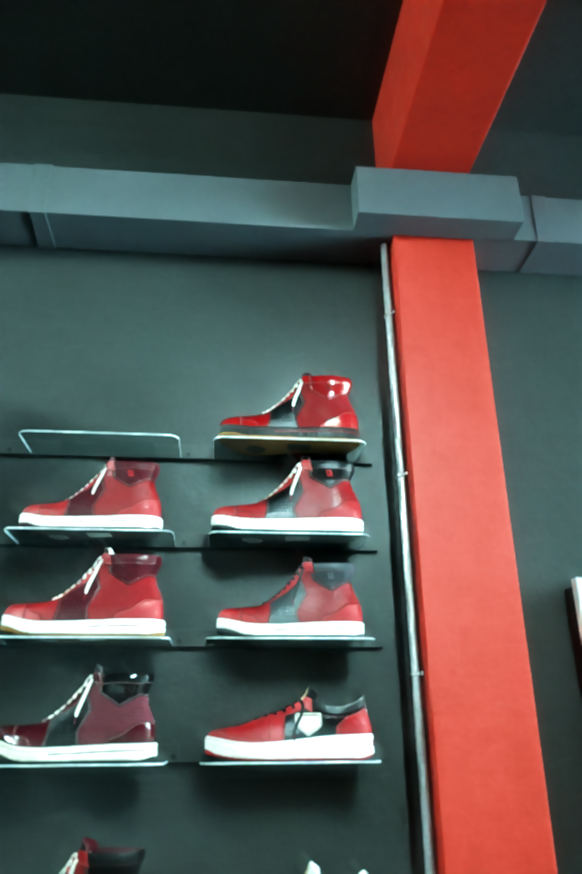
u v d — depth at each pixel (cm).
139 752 124.5
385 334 178.6
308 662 146.2
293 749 126.8
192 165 193.5
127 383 166.5
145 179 173.8
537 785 130.1
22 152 189.7
